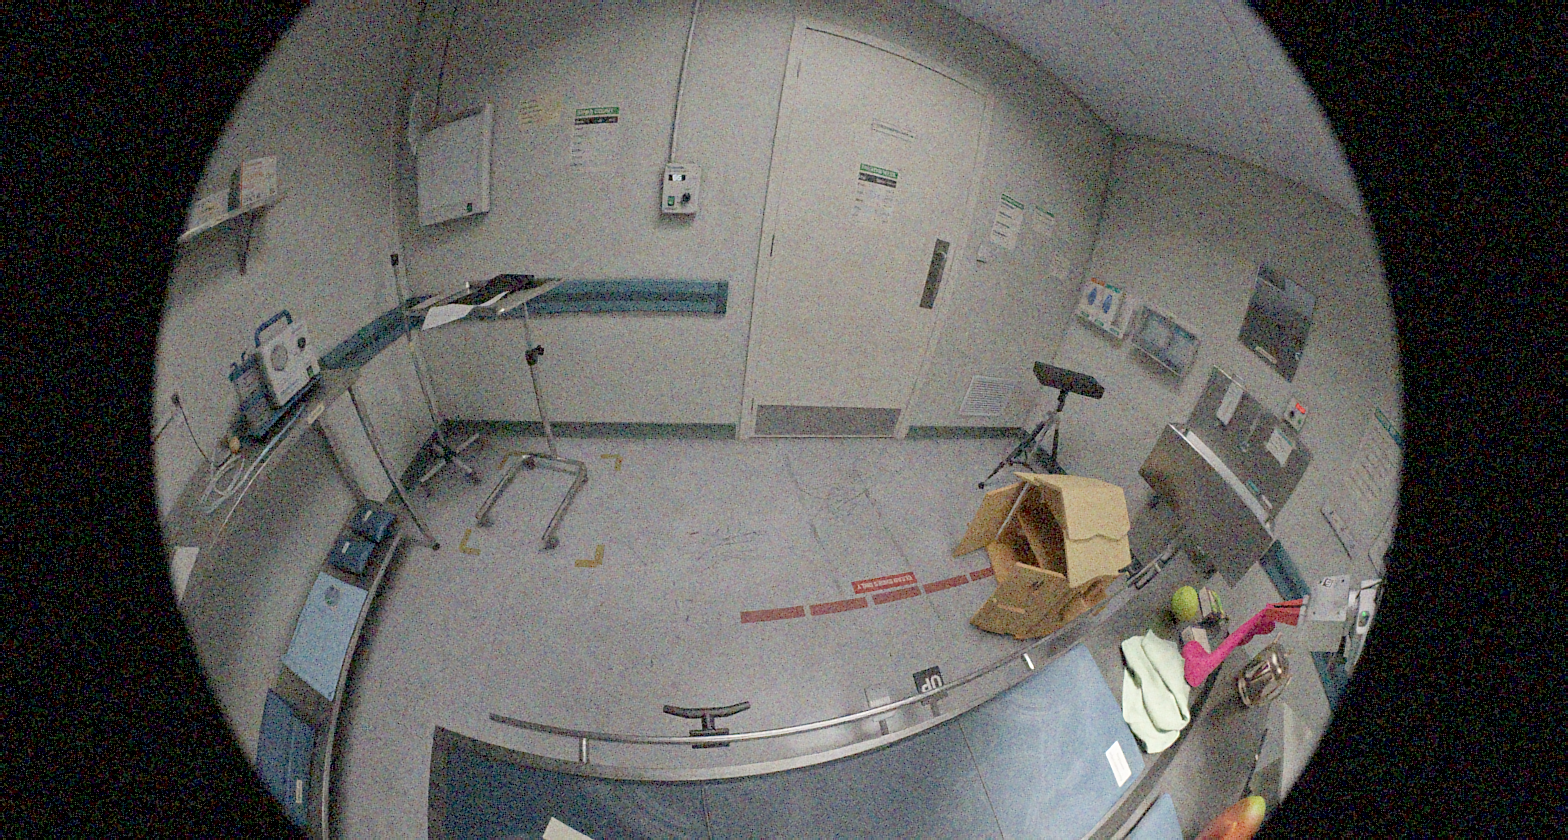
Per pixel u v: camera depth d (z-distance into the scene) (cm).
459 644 77.3
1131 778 12.7
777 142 120.0
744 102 108.4
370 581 59.8
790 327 171.7
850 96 111.2
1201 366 98.9
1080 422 192.2
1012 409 234.7
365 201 61.9
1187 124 51.4
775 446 202.4
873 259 158.0
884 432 221.8
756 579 131.1
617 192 120.7
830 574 137.1
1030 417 239.9
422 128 65.7
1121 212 134.1
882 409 210.9
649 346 163.7
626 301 147.0
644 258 139.9
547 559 118.5
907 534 159.3
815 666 103.9
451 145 78.3
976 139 125.1
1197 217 79.9
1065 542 93.3
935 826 16.2
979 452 226.7
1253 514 48.5
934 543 155.9
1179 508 89.0
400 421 115.9
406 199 86.1
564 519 136.5
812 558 142.9
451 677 66.3
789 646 109.4
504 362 149.7
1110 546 89.8
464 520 119.8
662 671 94.6
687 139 114.0
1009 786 18.2
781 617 118.7
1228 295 73.5
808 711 90.1
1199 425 100.9
